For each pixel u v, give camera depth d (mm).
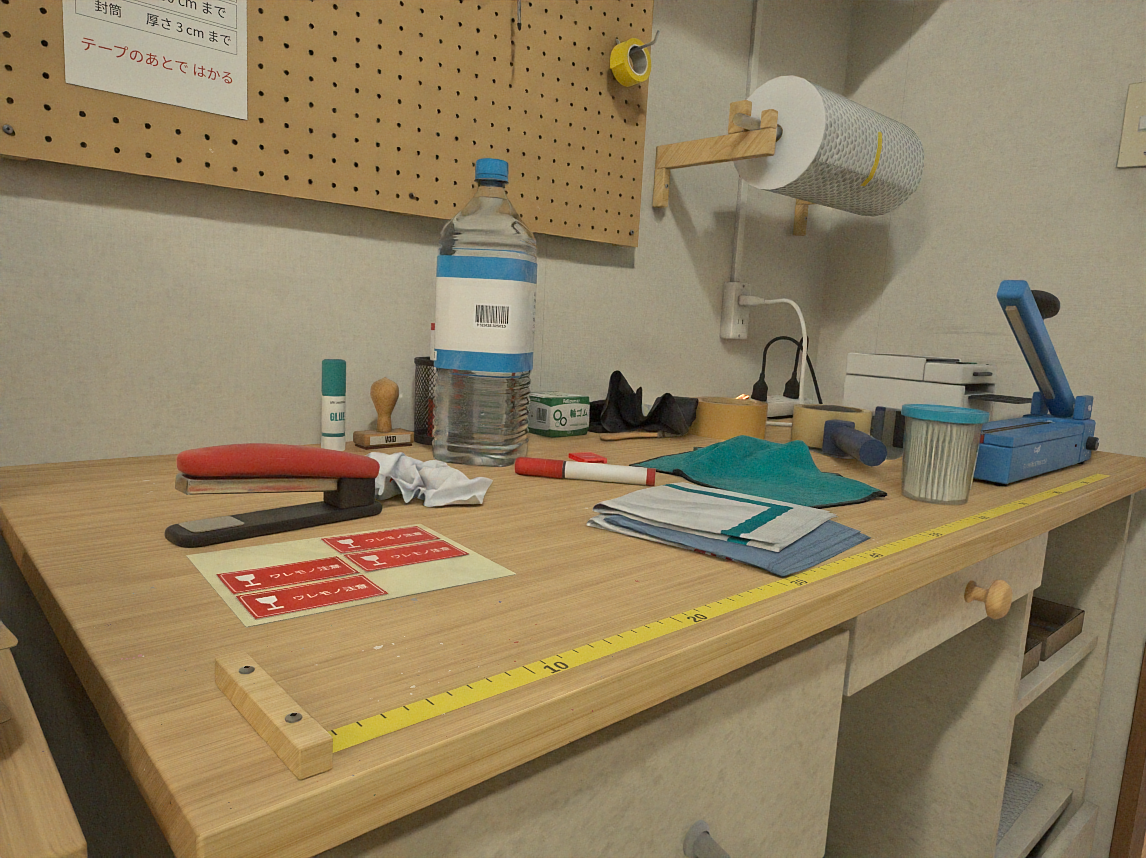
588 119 1027
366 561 472
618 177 1079
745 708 450
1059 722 1193
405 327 920
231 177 741
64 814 232
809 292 1495
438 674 334
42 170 664
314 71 779
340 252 852
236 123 737
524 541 535
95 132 663
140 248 722
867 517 659
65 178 675
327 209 836
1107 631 1139
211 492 493
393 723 292
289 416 840
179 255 745
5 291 659
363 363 890
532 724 313
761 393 1304
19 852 215
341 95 801
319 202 829
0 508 552
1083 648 1099
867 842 1007
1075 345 1216
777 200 1382
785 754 490
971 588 675
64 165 674
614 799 380
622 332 1167
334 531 534
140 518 539
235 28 724
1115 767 1208
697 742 422
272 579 433
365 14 805
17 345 670
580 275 1094
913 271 1397
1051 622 1180
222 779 253
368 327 888
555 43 973
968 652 899
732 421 1054
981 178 1303
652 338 1213
